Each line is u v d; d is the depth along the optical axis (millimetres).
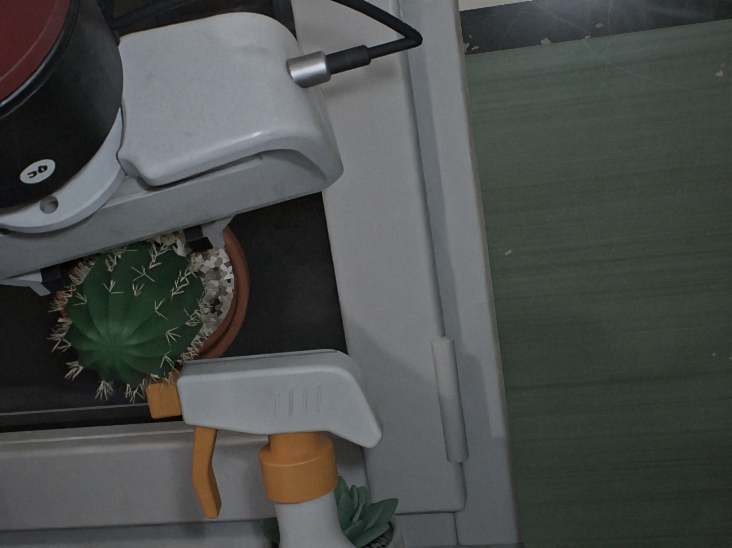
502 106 530
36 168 299
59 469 713
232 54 353
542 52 519
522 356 566
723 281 535
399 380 650
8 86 263
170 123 346
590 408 568
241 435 686
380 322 641
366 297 638
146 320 407
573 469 580
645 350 553
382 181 615
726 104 510
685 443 564
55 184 312
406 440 660
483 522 692
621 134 523
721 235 529
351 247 630
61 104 286
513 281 555
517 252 550
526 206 542
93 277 427
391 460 666
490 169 540
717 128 514
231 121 345
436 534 701
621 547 588
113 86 313
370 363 650
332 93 605
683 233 532
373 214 622
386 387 652
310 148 364
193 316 459
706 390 553
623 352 555
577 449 576
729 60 504
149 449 697
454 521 699
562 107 525
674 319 545
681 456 566
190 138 344
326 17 594
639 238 537
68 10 275
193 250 454
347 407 438
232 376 435
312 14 594
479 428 673
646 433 566
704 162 520
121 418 735
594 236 540
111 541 749
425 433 657
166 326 415
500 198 544
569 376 565
